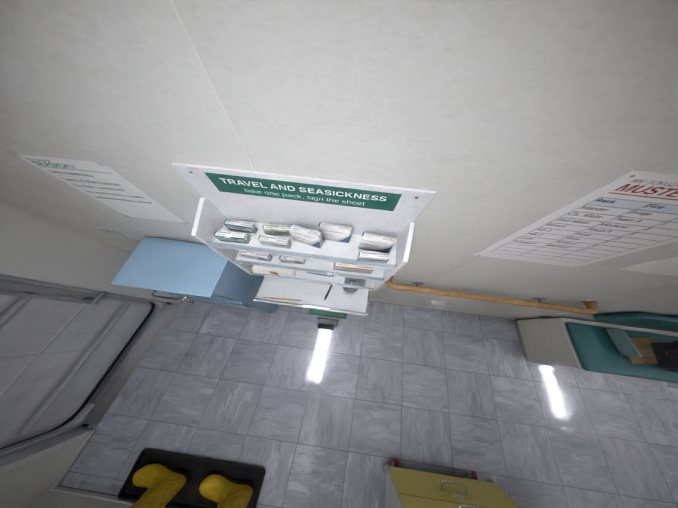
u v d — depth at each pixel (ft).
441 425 4.413
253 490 3.710
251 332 5.311
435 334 5.454
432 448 4.203
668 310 3.145
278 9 0.659
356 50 0.730
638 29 0.602
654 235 1.473
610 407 4.704
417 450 4.178
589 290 2.761
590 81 0.727
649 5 0.561
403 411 4.522
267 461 4.009
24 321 3.243
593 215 1.359
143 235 3.021
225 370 4.825
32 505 3.355
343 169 1.275
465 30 0.650
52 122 1.223
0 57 0.911
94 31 0.777
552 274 2.410
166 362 4.870
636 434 4.451
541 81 0.745
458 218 1.603
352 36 0.697
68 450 3.792
